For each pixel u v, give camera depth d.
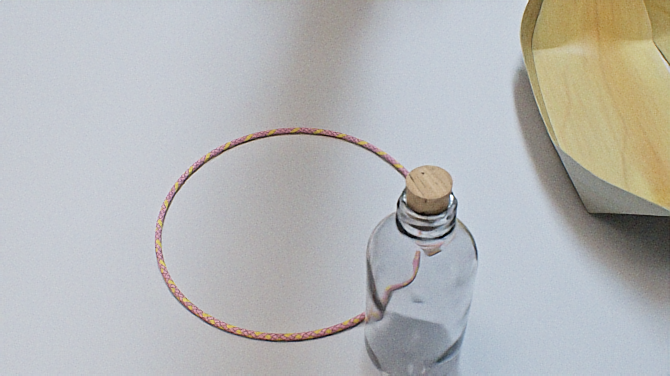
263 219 0.373
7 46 0.464
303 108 0.427
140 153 0.403
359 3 0.494
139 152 0.404
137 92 0.436
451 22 0.481
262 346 0.326
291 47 0.464
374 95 0.434
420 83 0.441
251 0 0.497
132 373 0.318
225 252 0.360
